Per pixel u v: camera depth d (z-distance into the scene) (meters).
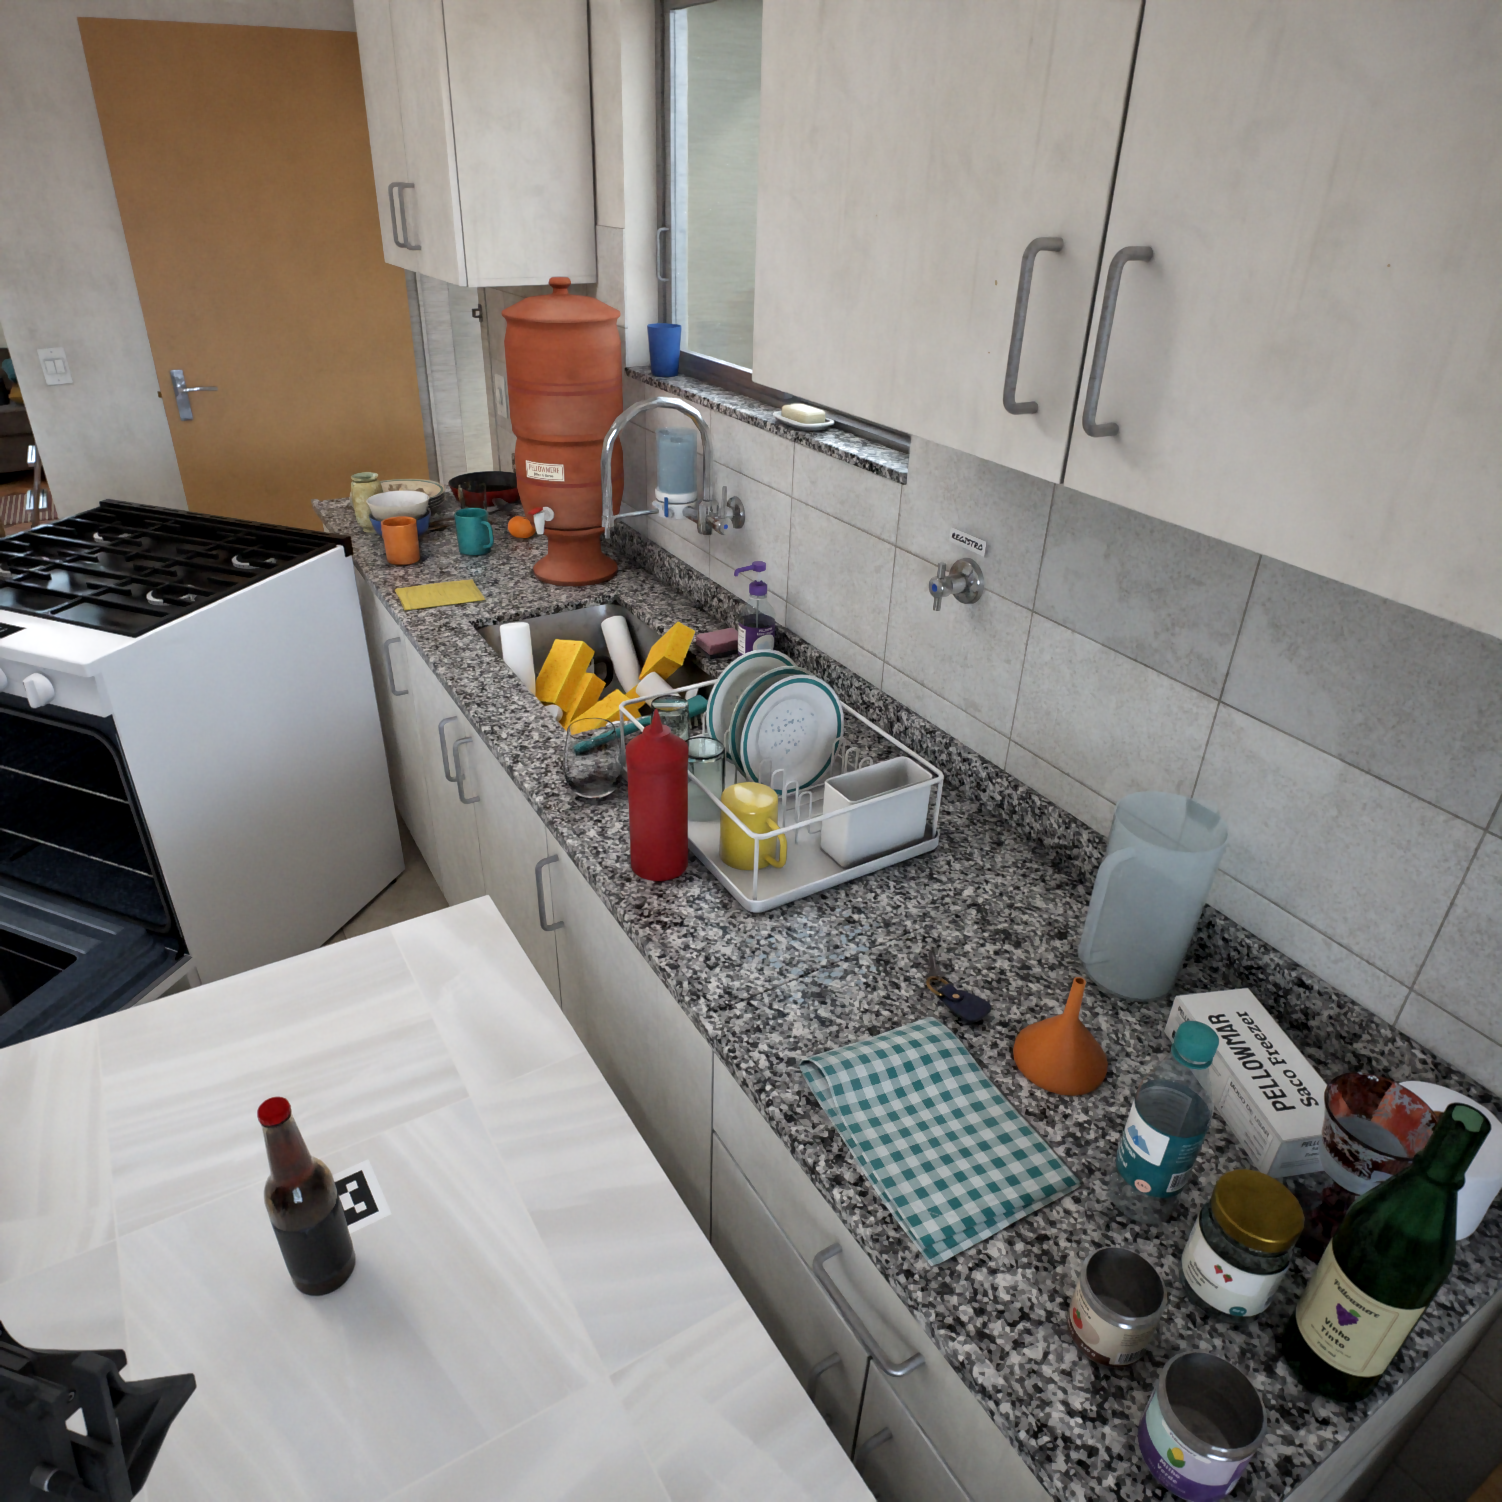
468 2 1.912
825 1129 1.012
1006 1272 0.882
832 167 1.028
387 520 2.365
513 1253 1.010
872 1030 1.131
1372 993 1.074
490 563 2.396
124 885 2.236
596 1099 1.183
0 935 2.055
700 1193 1.346
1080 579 1.290
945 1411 0.896
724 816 1.355
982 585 1.443
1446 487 0.611
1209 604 1.136
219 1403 0.872
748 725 1.455
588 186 2.180
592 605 2.229
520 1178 1.086
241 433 3.593
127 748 1.853
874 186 0.982
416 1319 0.947
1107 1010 1.167
